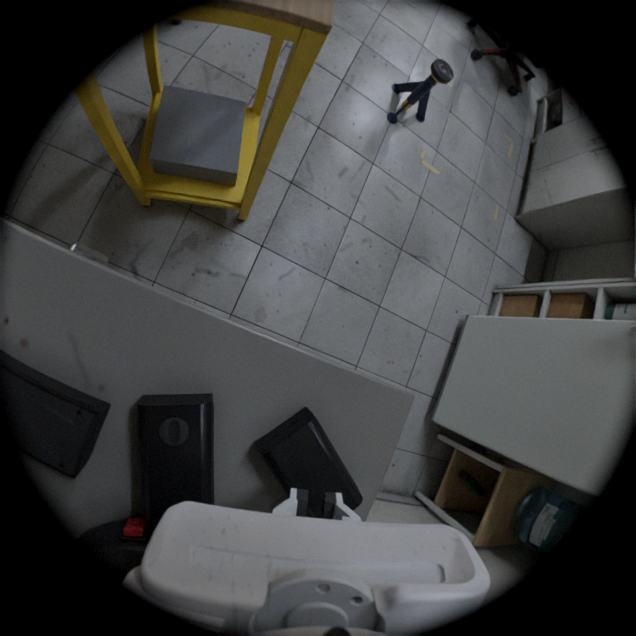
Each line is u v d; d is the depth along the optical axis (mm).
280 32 318
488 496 1475
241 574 131
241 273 1128
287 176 1184
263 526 170
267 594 122
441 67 1096
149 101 985
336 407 294
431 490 1494
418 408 1442
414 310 1420
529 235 1735
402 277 1391
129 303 227
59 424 182
